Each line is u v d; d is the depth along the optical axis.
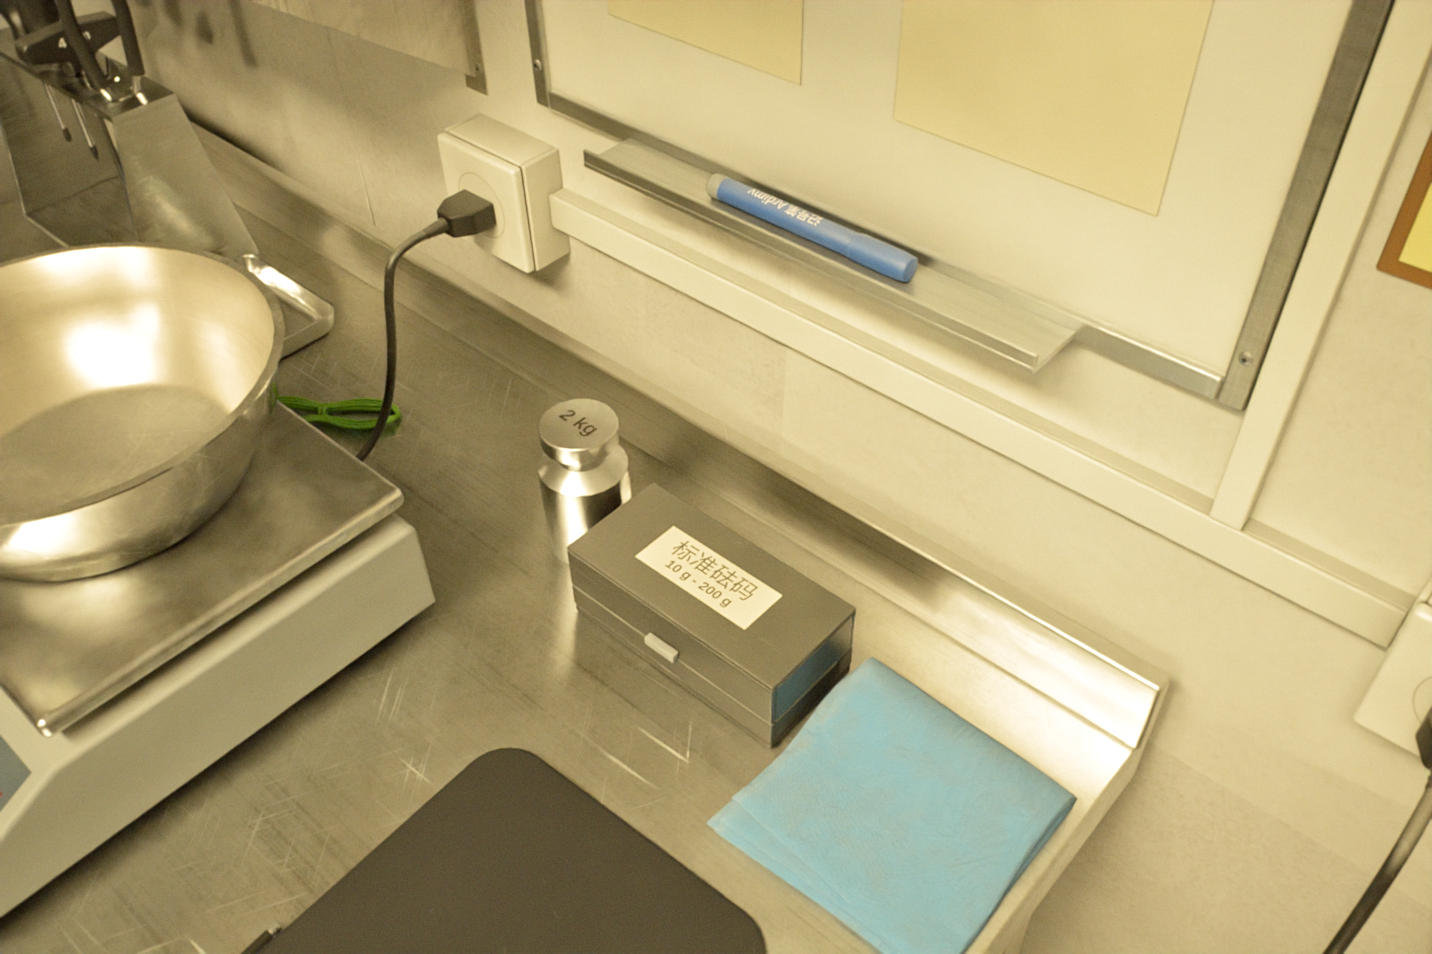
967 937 0.640
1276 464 0.601
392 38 0.811
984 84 0.586
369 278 1.087
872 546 0.796
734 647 0.710
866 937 0.642
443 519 0.878
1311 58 0.481
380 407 0.963
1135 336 0.605
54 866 0.657
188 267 0.782
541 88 0.814
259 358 0.768
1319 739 0.675
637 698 0.760
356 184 1.090
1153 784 0.790
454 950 0.639
